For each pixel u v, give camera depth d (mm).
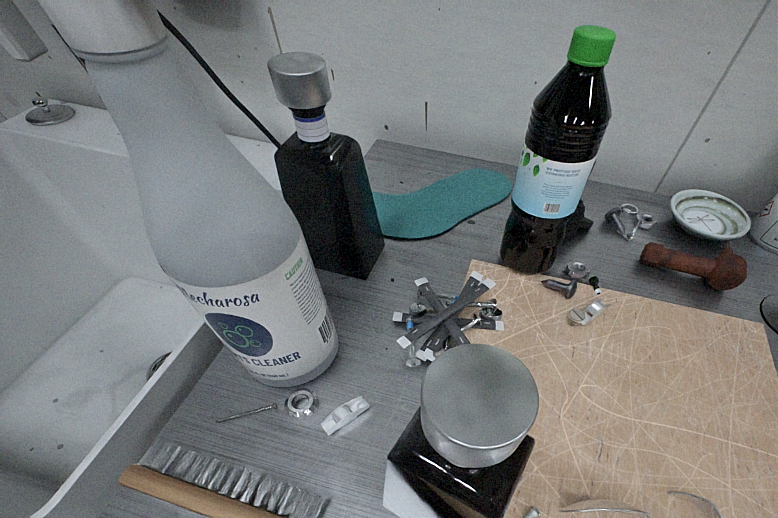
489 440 110
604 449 298
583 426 308
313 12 441
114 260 784
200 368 411
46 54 578
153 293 808
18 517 329
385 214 441
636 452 298
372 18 431
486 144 515
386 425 300
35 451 612
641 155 476
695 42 377
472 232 438
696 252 439
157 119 153
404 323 358
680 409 321
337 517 261
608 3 370
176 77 152
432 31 426
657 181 497
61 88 623
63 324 729
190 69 538
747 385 338
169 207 177
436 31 425
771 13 347
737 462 297
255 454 282
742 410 324
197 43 505
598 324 369
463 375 122
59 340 727
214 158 175
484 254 418
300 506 249
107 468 330
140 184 175
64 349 720
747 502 280
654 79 409
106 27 129
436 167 510
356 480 275
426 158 521
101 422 645
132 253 754
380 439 293
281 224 212
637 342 359
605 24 383
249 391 311
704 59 385
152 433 370
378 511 264
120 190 616
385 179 488
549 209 325
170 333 753
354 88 500
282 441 289
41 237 667
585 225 432
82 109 623
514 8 391
